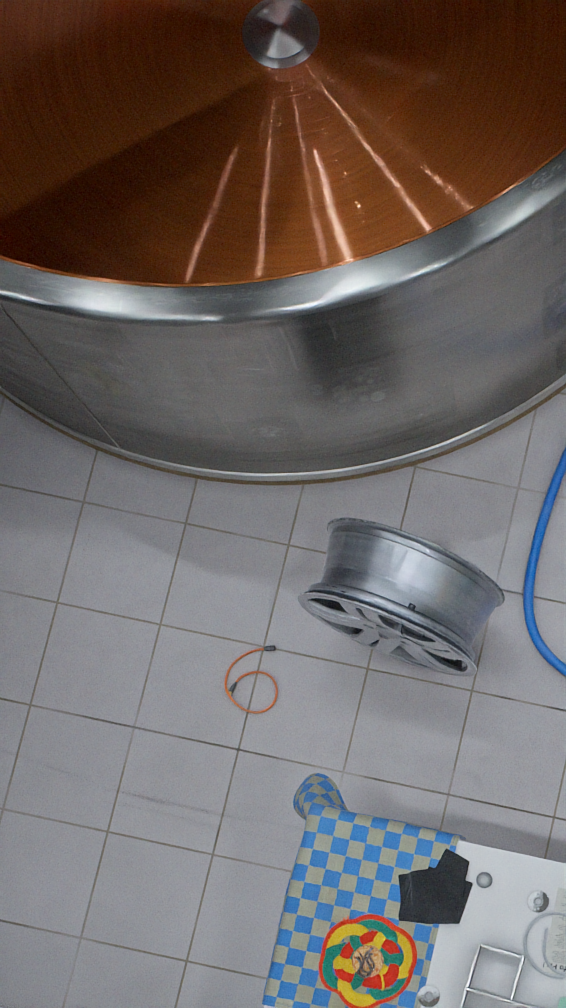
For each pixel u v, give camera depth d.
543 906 2.703
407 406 3.356
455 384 3.340
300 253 3.634
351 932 2.691
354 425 3.381
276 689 3.614
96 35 3.712
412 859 2.716
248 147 3.683
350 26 3.728
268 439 3.401
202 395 3.149
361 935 2.685
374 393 3.237
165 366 3.007
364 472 3.668
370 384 3.187
